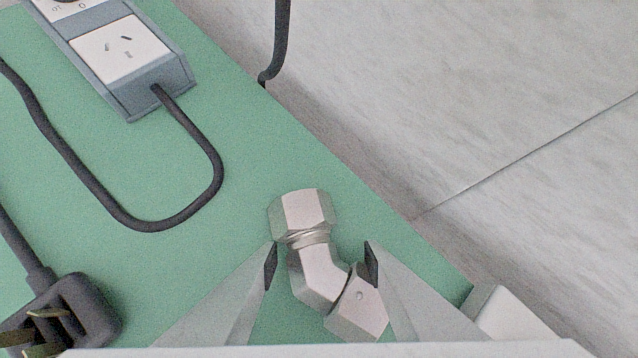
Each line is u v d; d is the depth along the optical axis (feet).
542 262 0.570
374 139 0.719
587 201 0.422
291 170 0.676
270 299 0.559
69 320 0.439
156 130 0.671
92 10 0.648
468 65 0.421
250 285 0.384
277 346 0.176
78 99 0.676
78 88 0.688
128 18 0.653
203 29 1.067
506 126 0.439
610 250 0.446
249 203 0.630
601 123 0.347
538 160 0.437
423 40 0.447
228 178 0.647
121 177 0.616
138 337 0.506
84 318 0.443
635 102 0.313
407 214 0.845
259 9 0.718
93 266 0.541
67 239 0.554
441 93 0.486
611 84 0.317
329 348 0.174
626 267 0.445
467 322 0.298
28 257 0.498
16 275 0.519
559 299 0.603
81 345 0.429
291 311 0.555
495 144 0.474
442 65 0.451
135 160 0.635
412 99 0.542
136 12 0.664
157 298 0.534
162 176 0.629
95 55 0.601
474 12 0.370
